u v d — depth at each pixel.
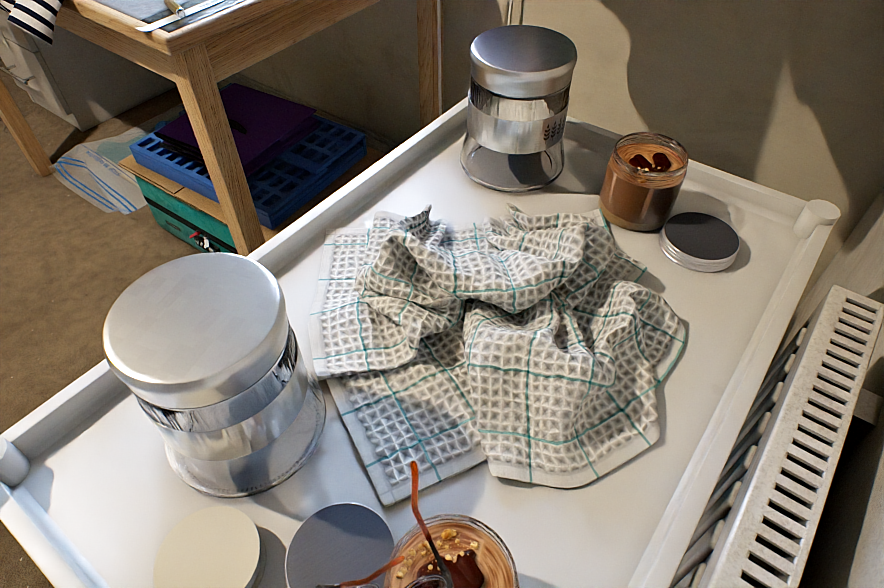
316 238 0.573
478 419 0.416
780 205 0.577
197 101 0.906
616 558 0.369
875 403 0.442
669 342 0.478
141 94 2.107
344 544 0.364
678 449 0.419
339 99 1.813
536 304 0.468
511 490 0.400
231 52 0.929
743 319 0.499
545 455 0.408
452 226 0.579
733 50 1.042
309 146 1.415
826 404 0.386
